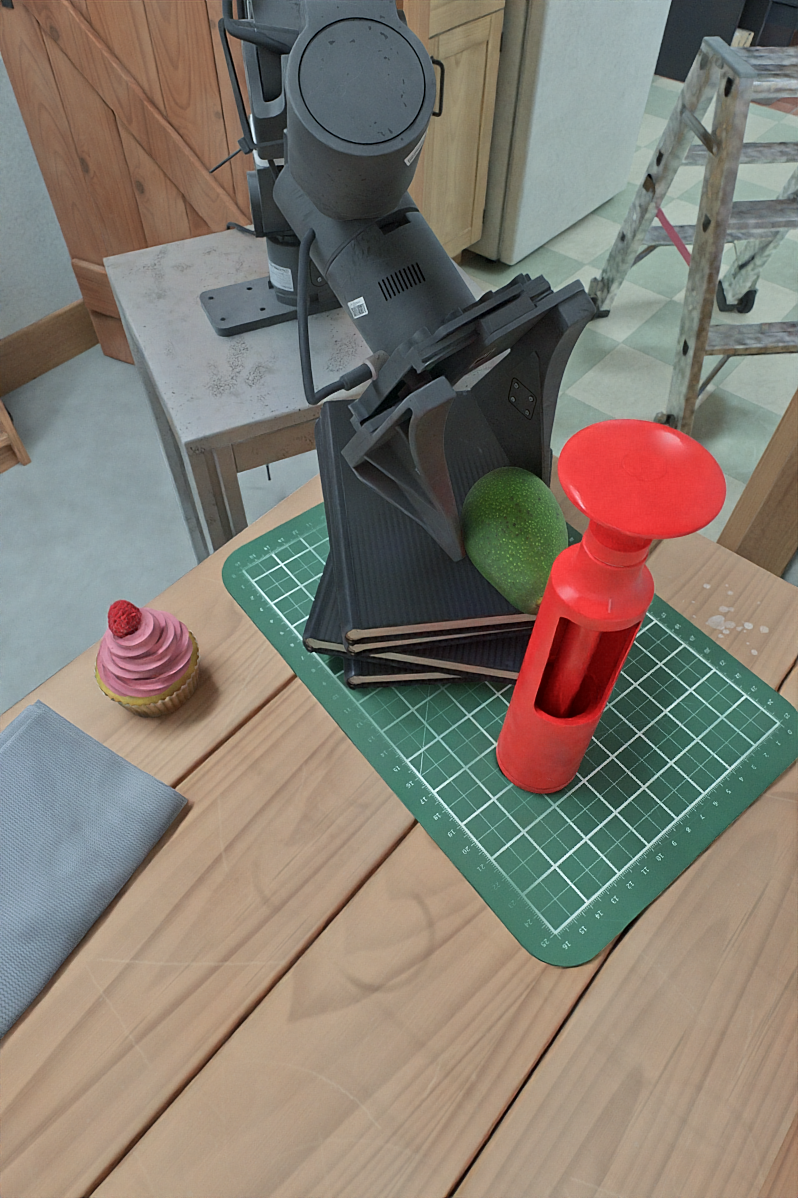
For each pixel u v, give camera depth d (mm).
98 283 1873
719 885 418
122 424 1954
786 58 1484
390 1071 365
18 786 446
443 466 368
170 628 459
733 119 1429
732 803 443
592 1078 363
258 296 740
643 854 425
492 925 406
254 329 722
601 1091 359
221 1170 341
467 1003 383
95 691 493
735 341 1686
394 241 347
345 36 279
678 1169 341
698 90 1546
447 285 352
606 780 452
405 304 350
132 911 410
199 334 719
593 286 2141
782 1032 374
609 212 2637
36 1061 366
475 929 404
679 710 481
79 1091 359
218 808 445
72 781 448
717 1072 364
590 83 2123
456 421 540
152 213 1654
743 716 478
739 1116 353
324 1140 348
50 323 2012
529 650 368
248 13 378
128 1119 352
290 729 476
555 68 1959
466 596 445
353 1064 366
